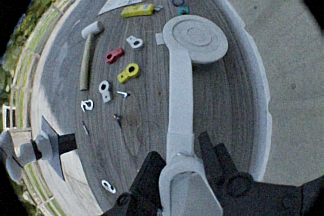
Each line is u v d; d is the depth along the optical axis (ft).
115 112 0.916
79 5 4.705
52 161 0.917
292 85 0.267
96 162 0.902
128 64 0.933
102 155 0.904
